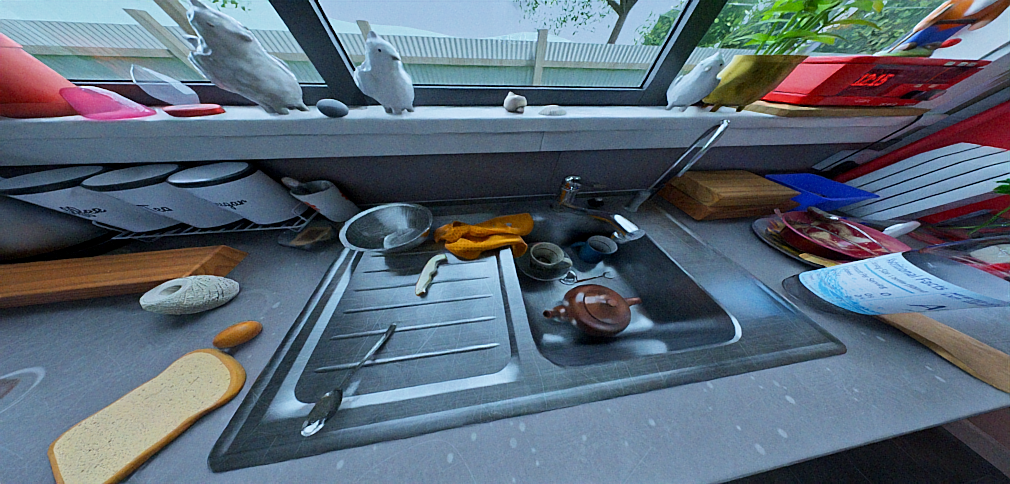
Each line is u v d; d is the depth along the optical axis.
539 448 0.186
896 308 0.239
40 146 0.272
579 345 0.367
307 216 0.451
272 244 0.381
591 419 0.202
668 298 0.385
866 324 0.284
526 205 0.500
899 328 0.271
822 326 0.281
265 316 0.275
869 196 0.449
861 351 0.257
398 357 0.242
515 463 0.179
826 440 0.194
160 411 0.192
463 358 0.244
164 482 0.167
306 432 0.185
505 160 0.421
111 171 0.300
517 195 0.534
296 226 0.388
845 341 0.266
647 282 0.430
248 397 0.207
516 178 0.475
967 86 0.393
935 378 0.236
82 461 0.167
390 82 0.264
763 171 0.576
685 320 0.353
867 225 0.406
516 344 0.253
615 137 0.377
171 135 0.273
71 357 0.234
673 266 0.370
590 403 0.212
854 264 0.265
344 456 0.180
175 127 0.265
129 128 0.259
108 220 0.320
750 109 0.403
